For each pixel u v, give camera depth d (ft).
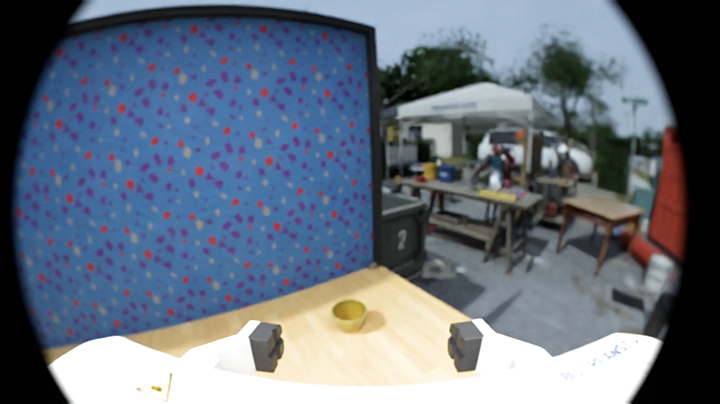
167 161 1.762
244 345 0.270
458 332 0.292
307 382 1.558
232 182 2.136
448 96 15.604
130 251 1.693
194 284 2.104
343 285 2.894
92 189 1.394
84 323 1.424
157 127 1.642
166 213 1.845
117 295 1.647
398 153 22.832
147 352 0.172
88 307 1.455
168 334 1.892
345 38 2.365
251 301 2.486
